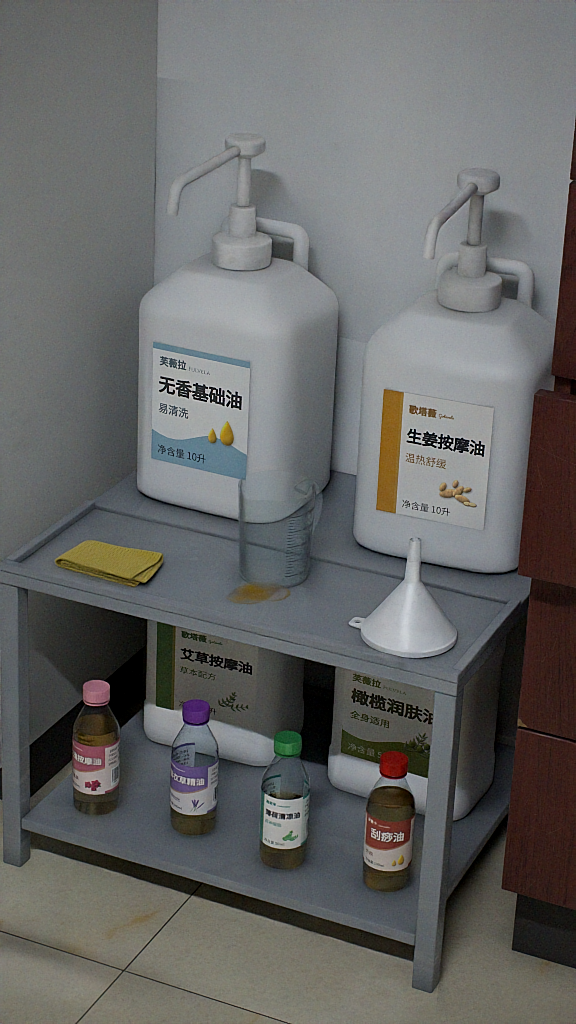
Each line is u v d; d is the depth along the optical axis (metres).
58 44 2.417
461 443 2.414
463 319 2.408
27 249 2.447
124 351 2.725
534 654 2.255
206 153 2.664
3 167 2.363
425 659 2.287
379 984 2.412
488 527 2.444
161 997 2.375
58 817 2.574
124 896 2.550
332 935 2.495
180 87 2.647
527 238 2.524
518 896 2.451
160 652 2.685
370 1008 2.372
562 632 2.231
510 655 2.736
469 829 2.587
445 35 2.478
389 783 2.610
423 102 2.519
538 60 2.442
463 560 2.469
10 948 2.447
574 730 2.267
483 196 2.396
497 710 2.774
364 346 2.667
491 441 2.402
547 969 2.451
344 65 2.544
